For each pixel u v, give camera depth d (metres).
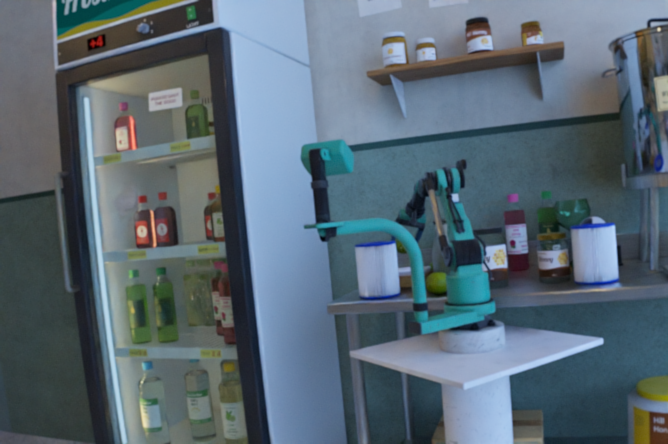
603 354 1.842
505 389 1.280
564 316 1.879
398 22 2.009
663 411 1.433
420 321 1.212
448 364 1.197
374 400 2.114
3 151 2.679
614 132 1.796
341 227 1.153
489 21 1.906
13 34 2.628
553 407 1.903
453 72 1.917
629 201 1.792
